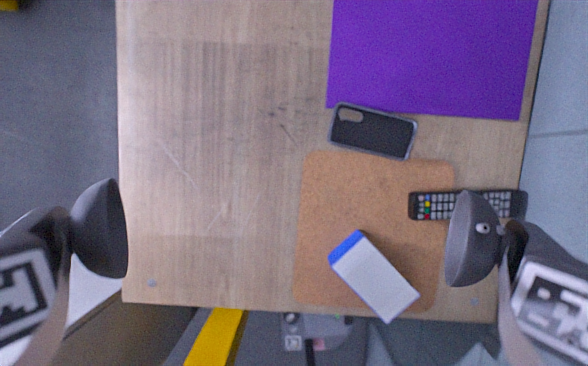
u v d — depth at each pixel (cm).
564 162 34.7
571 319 5.3
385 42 38.2
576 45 34.1
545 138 37.6
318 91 39.4
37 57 97.3
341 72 38.6
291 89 39.4
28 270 5.5
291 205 41.5
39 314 5.6
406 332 76.3
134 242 42.2
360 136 39.7
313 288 42.9
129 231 41.9
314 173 40.6
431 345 63.1
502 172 41.0
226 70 39.0
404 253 42.2
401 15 37.7
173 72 39.0
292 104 39.6
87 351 47.6
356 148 39.0
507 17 37.8
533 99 39.9
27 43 96.7
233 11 38.0
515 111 39.4
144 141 40.2
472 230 7.4
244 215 41.7
